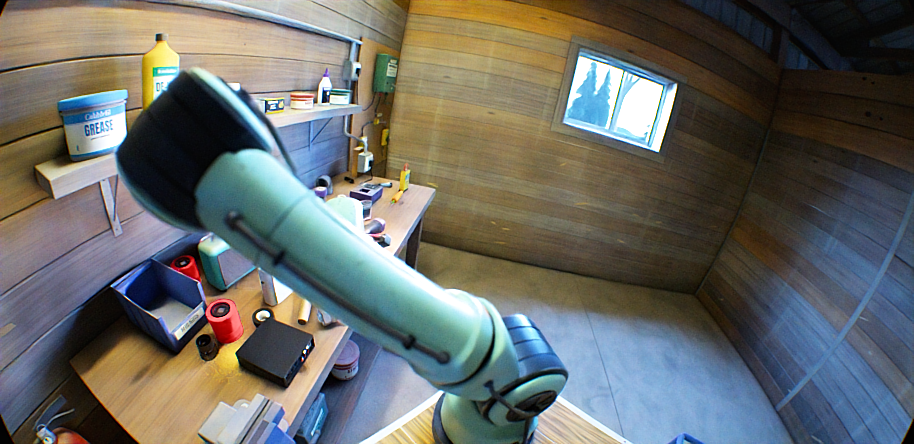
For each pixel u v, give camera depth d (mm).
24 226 174
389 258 220
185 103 122
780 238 1673
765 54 1739
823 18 1213
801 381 1058
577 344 1907
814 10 1227
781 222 1685
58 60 183
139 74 405
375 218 1163
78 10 180
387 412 1248
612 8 1827
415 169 2610
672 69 1931
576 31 1963
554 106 2237
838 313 926
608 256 2701
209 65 623
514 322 352
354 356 1126
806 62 1613
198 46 556
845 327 829
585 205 2532
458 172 2571
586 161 2376
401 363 1556
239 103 151
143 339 427
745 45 1656
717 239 2448
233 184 148
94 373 280
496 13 1996
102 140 284
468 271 2567
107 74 317
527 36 2040
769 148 1887
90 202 347
